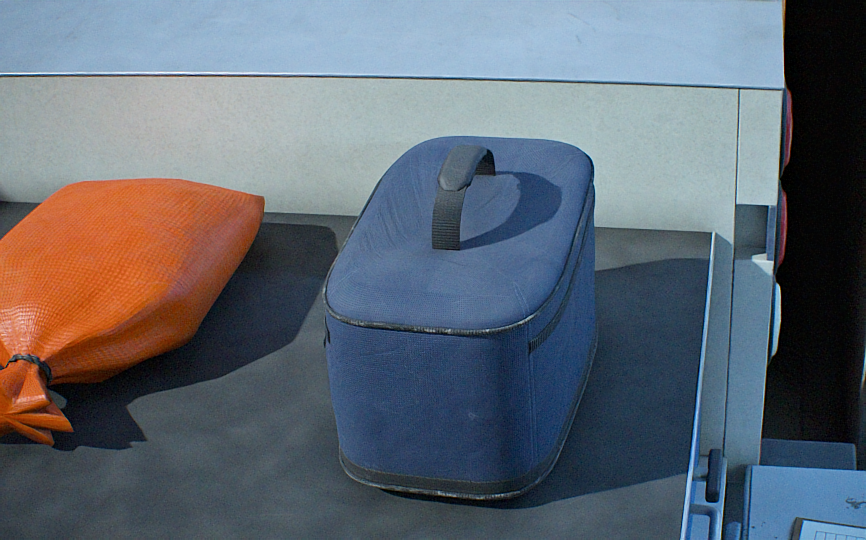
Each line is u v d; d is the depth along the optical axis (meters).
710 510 1.419
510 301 1.049
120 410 1.278
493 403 1.065
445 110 1.495
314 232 1.558
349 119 1.525
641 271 1.438
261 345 1.362
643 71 1.448
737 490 1.660
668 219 1.506
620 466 1.161
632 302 1.387
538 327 1.060
